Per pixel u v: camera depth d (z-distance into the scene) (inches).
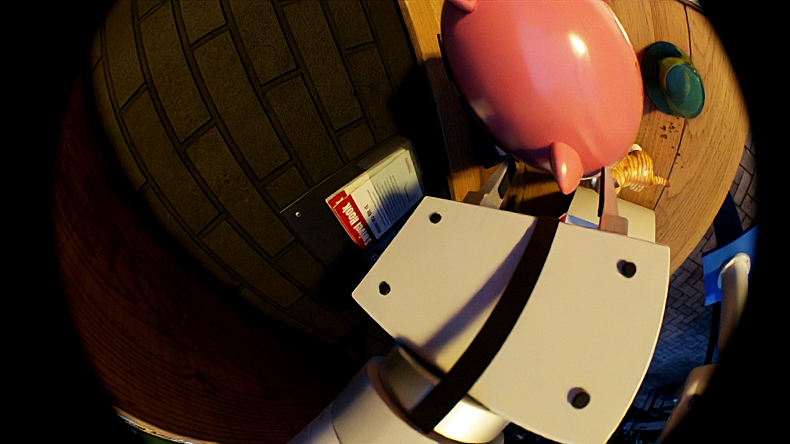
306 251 12.08
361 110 11.20
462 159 16.88
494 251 3.18
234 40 5.38
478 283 2.96
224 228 8.28
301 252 11.86
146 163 4.34
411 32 10.12
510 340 2.10
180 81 4.42
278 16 6.10
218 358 4.98
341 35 8.55
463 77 4.17
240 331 8.13
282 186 9.88
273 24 6.18
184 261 6.83
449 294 3.09
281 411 5.38
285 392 7.00
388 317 3.34
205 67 5.05
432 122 14.93
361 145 12.07
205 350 4.60
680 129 3.23
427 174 16.55
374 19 9.10
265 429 3.54
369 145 12.41
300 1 6.29
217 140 6.86
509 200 18.39
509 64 2.91
